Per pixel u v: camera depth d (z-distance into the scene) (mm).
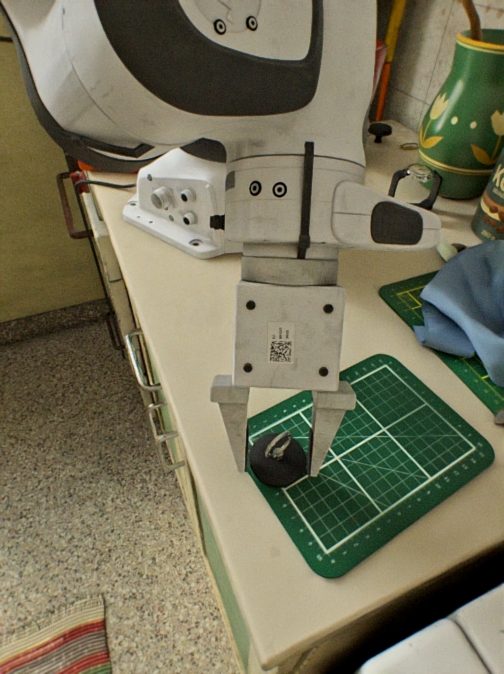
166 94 184
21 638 946
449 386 388
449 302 399
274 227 241
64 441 1290
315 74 210
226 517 302
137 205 585
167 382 385
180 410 364
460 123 554
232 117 206
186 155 481
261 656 249
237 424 298
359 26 230
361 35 232
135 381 1454
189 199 491
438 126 575
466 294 433
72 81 215
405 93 819
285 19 190
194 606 997
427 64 755
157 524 1125
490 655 250
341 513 303
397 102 844
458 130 558
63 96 233
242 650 721
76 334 1604
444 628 259
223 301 464
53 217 1326
